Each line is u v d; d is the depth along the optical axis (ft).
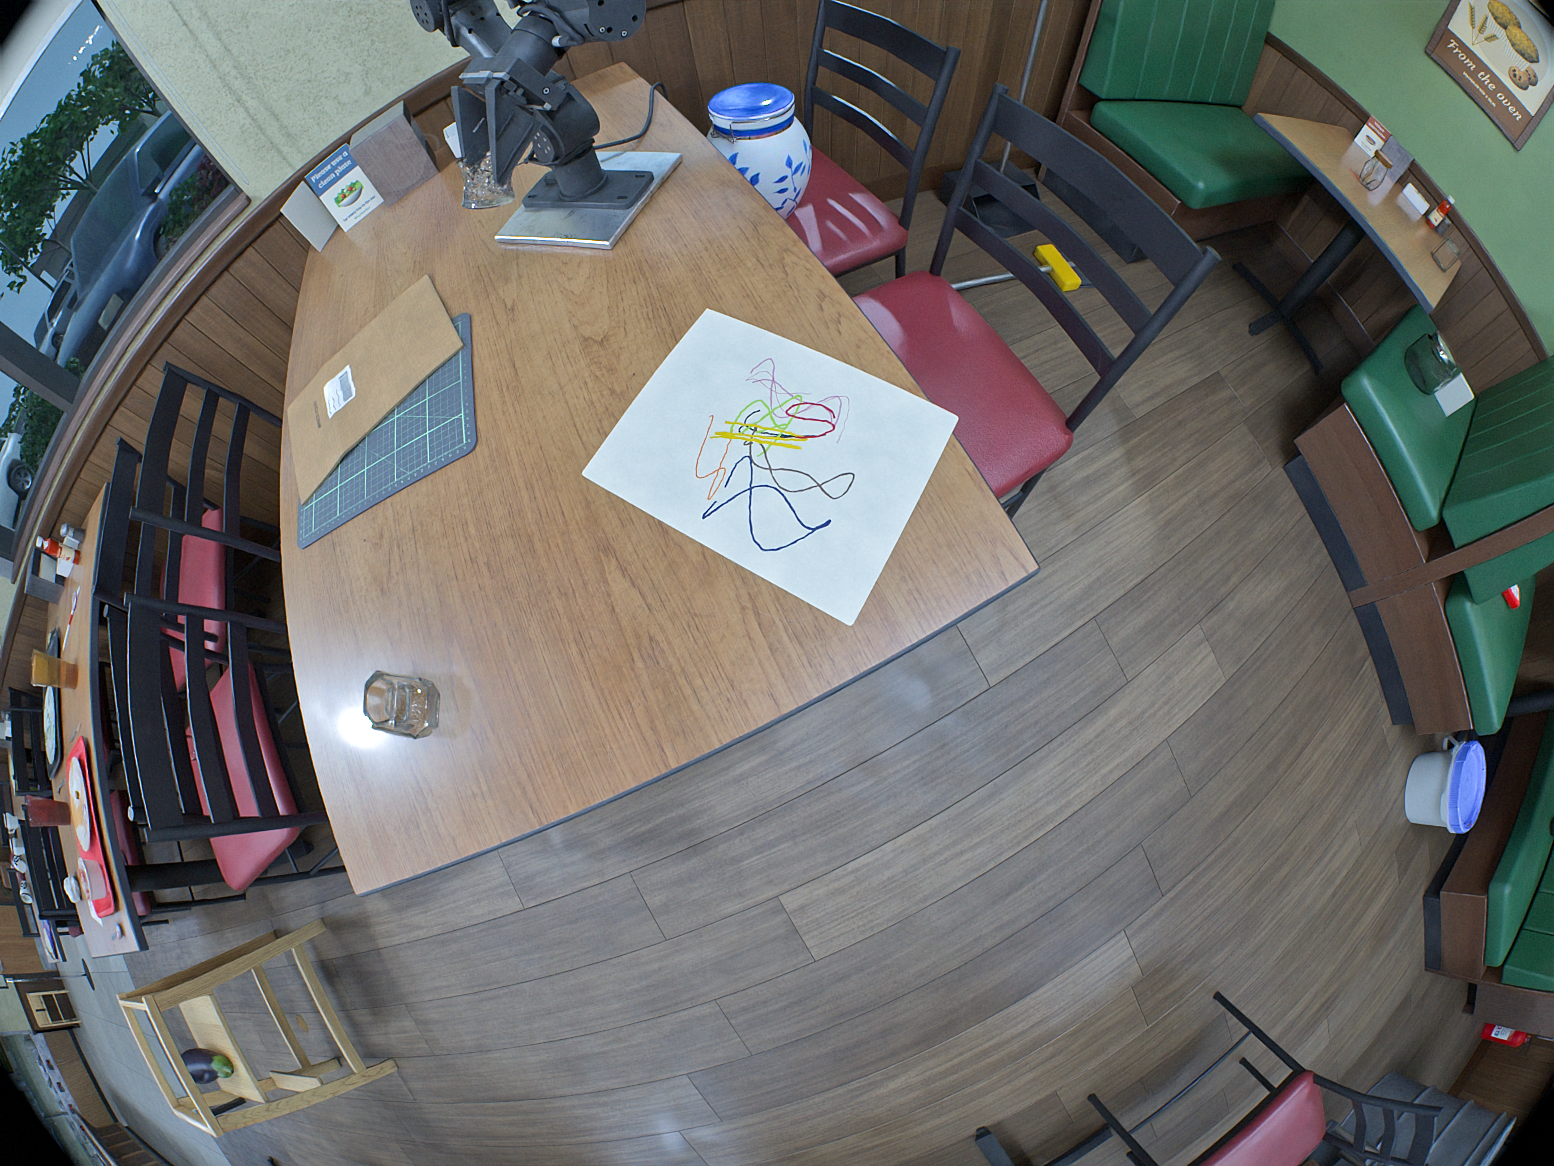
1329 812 2.907
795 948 3.147
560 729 1.329
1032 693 3.557
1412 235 1.953
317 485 1.606
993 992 2.917
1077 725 3.460
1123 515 3.882
